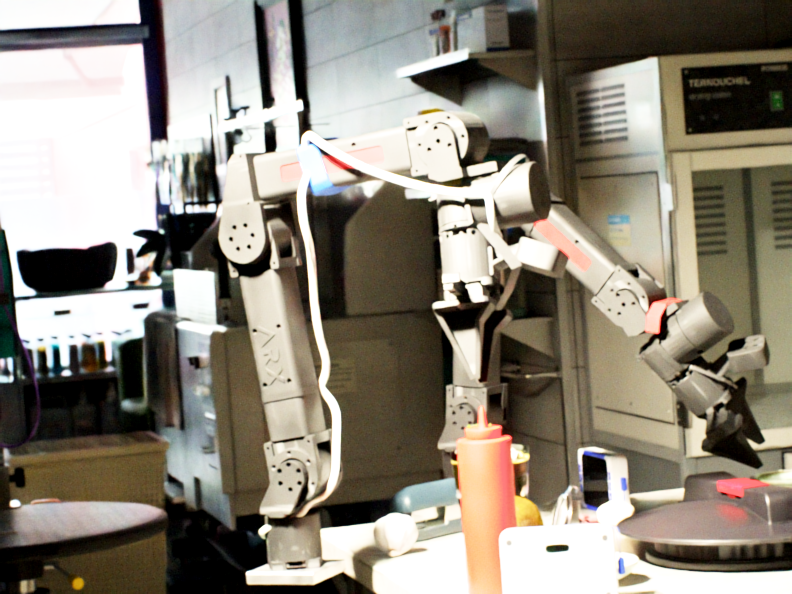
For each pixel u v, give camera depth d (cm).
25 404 990.5
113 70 1314.2
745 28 568.7
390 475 635.0
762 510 221.4
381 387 632.5
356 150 226.4
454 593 219.5
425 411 636.5
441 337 637.6
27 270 958.0
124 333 955.8
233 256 231.5
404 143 224.0
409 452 635.5
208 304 676.8
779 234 569.1
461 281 217.8
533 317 563.2
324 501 631.3
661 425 509.5
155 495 594.8
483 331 222.9
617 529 229.3
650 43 561.8
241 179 230.4
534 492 589.2
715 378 265.3
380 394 632.5
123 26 1154.9
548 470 575.8
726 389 266.2
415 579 229.2
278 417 232.4
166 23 1138.4
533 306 576.8
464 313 219.5
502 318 222.7
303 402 231.7
